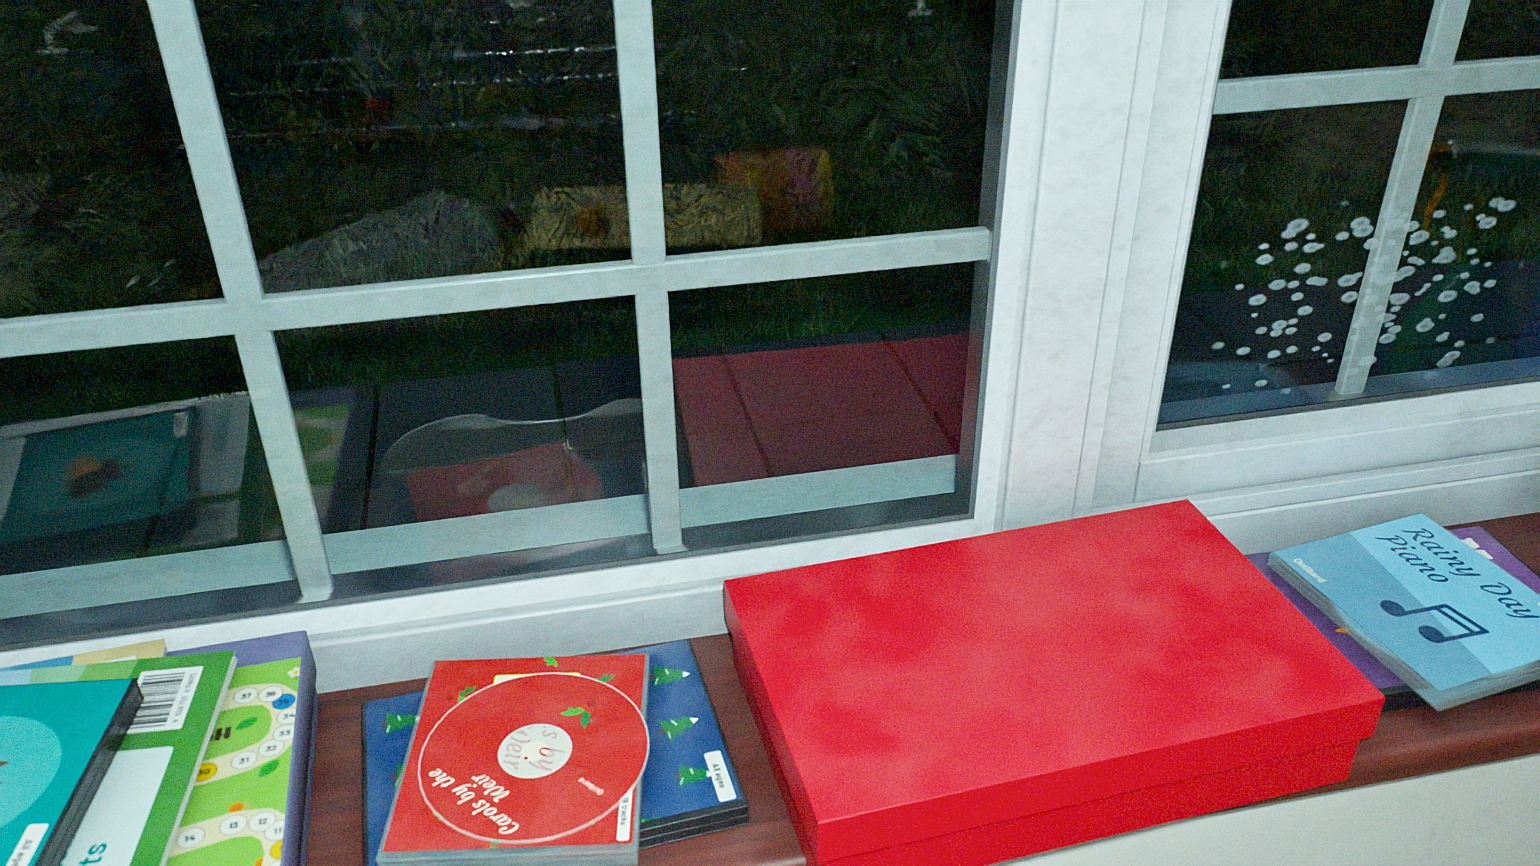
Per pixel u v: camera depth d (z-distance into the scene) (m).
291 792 0.599
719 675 0.738
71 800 0.561
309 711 0.673
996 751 0.600
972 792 0.581
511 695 0.689
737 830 0.639
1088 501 0.781
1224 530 0.816
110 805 0.578
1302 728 0.623
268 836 0.573
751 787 0.663
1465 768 0.750
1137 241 0.704
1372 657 0.724
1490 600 0.751
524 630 0.737
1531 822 0.795
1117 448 0.777
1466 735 0.690
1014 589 0.706
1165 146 0.677
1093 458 0.764
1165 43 0.646
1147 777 0.610
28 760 0.582
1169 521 0.760
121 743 0.609
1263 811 0.730
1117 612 0.687
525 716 0.675
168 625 0.705
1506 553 0.807
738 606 0.696
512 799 0.625
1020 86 0.642
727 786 0.645
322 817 0.649
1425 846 0.784
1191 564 0.723
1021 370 0.718
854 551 0.769
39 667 0.665
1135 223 0.697
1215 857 0.743
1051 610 0.689
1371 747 0.683
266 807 0.588
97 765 0.585
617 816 0.616
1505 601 0.750
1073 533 0.751
